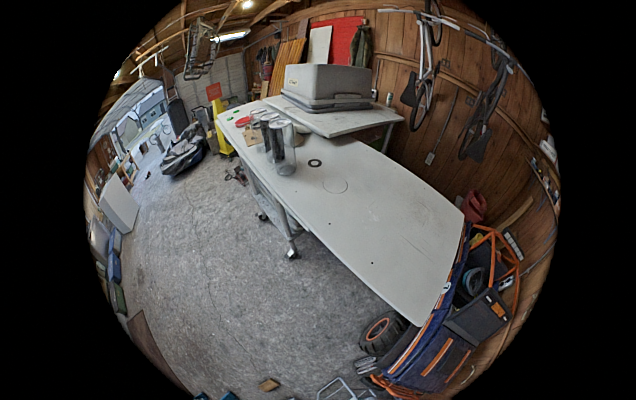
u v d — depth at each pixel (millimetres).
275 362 618
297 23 1580
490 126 760
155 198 1561
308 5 1149
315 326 881
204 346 530
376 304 996
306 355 698
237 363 523
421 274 254
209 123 2895
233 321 810
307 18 1379
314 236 1419
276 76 2488
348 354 705
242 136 611
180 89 2325
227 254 1217
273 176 433
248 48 3016
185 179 1883
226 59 2795
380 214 358
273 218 1069
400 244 305
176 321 579
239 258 1210
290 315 931
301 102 707
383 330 641
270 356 653
